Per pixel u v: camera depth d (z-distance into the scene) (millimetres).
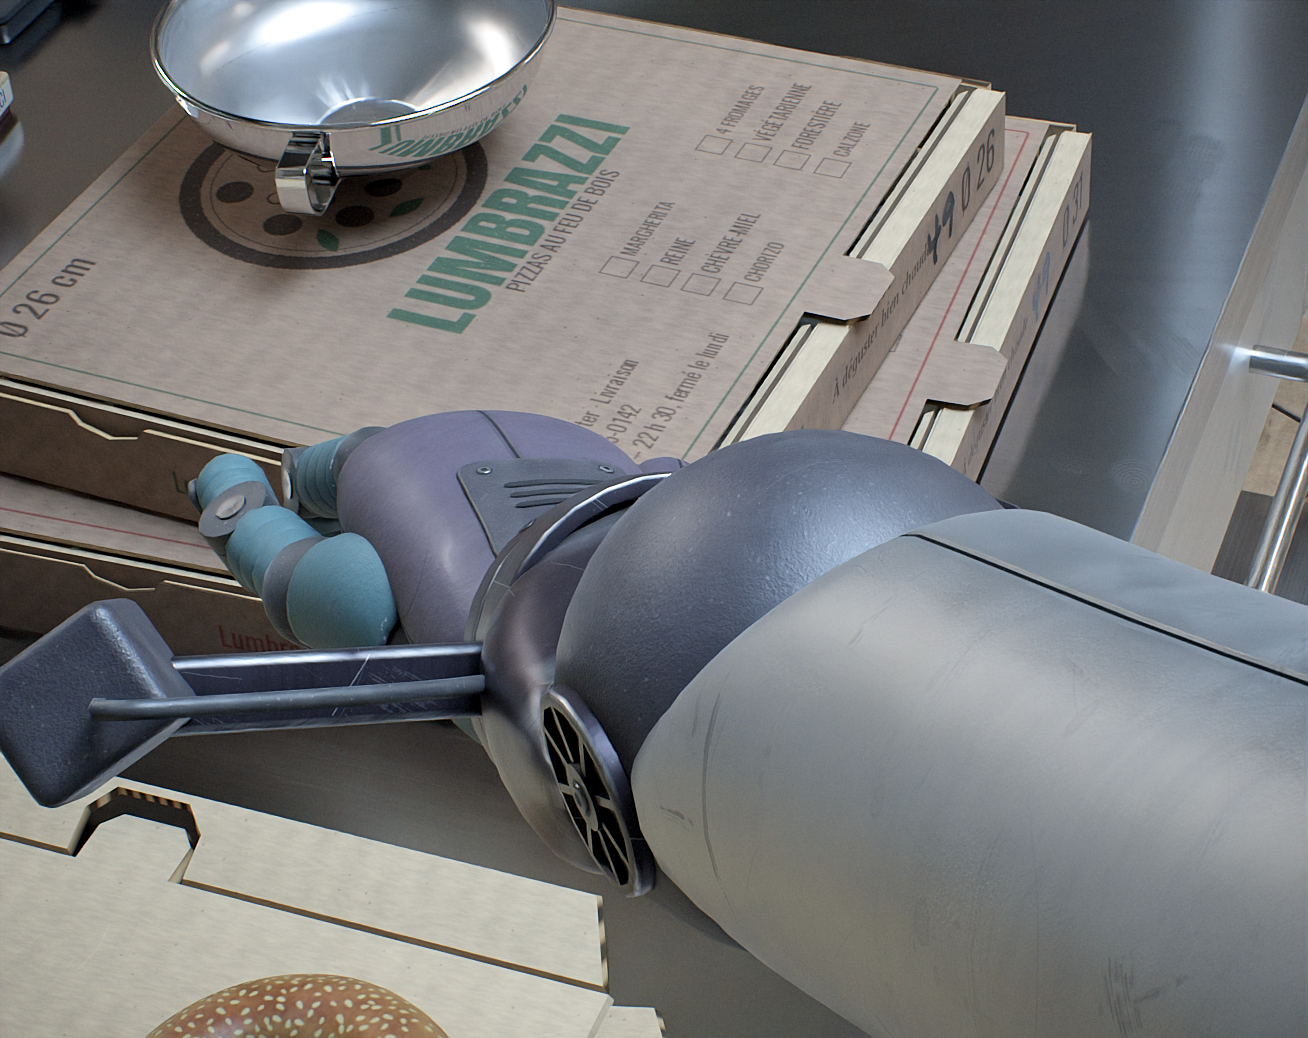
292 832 879
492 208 1010
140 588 945
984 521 365
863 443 416
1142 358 1059
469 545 536
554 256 986
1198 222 1123
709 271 975
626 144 1038
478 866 862
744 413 920
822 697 348
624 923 860
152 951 857
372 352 949
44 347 961
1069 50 1226
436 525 546
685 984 840
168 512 949
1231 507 1257
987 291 1033
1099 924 282
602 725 404
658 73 1074
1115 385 1047
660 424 912
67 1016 839
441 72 1043
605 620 406
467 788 906
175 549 940
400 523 554
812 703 349
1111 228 1123
